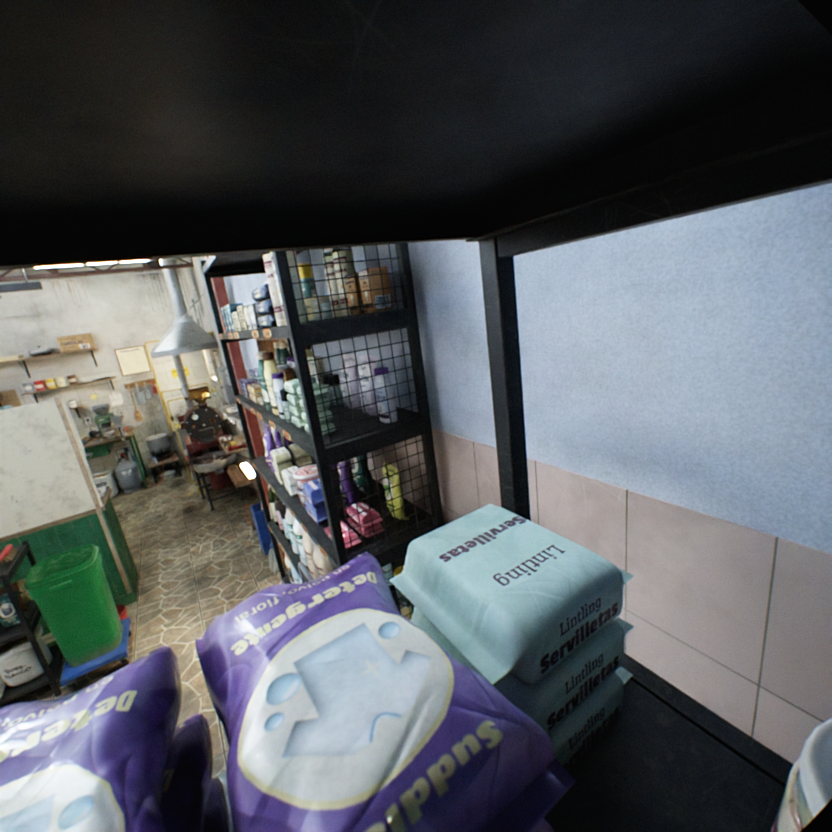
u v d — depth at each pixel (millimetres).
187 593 3445
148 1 93
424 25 115
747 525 554
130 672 235
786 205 442
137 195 215
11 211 211
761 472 525
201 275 4285
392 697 194
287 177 222
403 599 1271
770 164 213
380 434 1063
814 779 123
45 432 2963
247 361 3427
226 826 282
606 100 183
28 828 158
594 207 298
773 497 521
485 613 284
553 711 281
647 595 712
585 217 306
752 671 593
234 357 3299
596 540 777
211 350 5469
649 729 333
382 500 1421
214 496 5398
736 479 551
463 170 256
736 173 226
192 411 5197
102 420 5998
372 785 160
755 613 570
